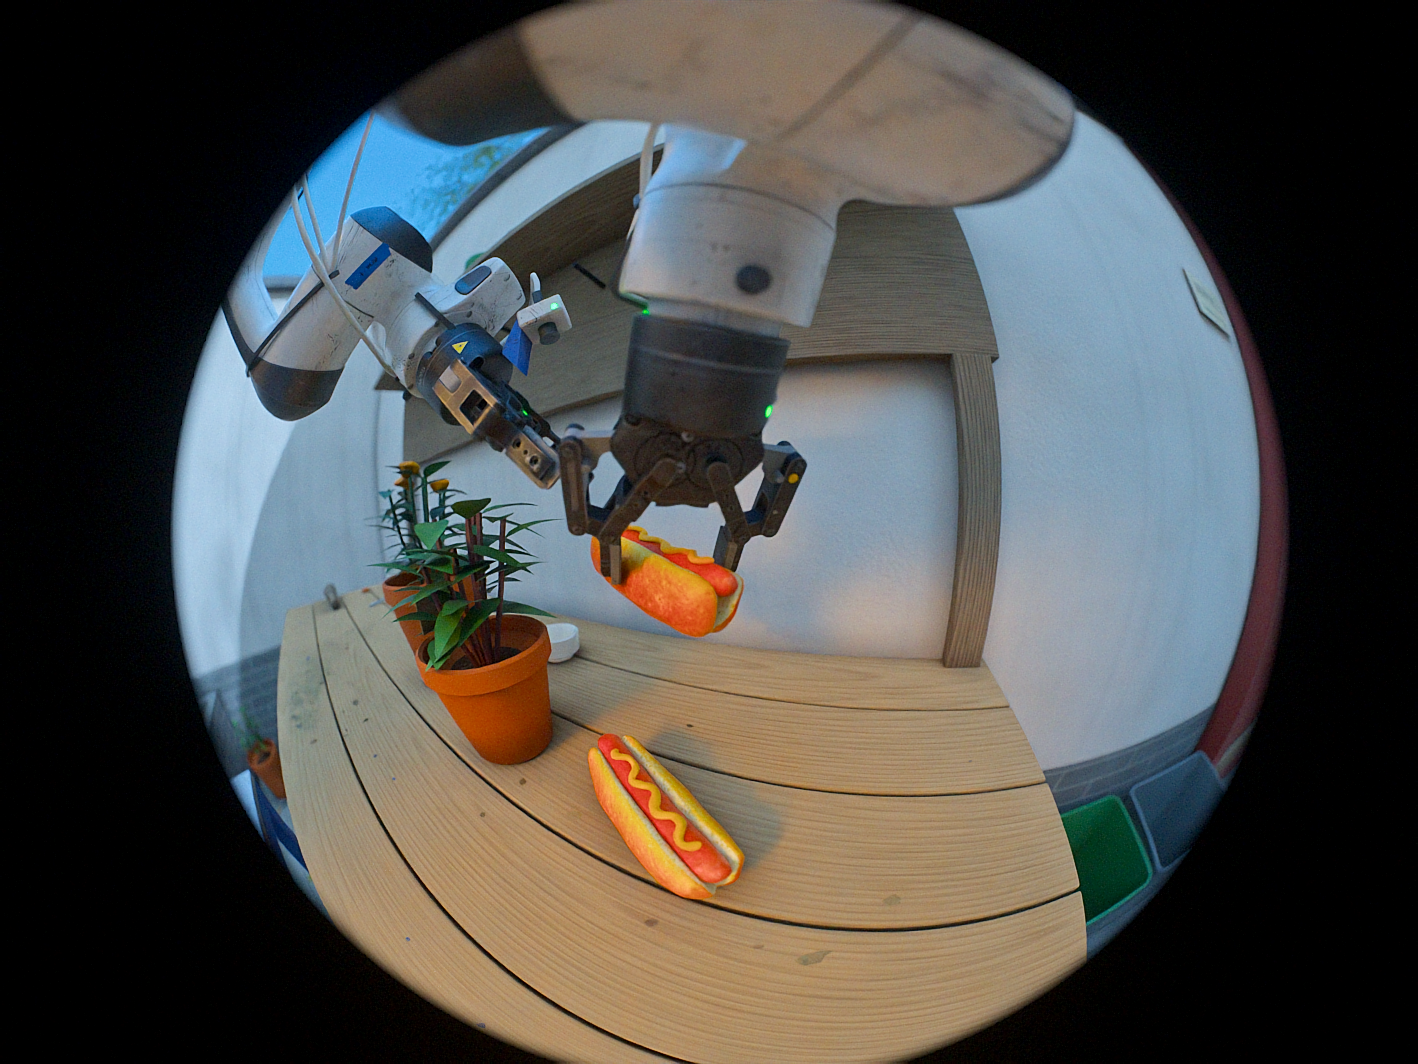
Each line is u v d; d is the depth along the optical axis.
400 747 0.187
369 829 0.078
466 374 0.144
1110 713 0.277
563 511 0.587
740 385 0.131
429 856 0.092
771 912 0.110
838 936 0.085
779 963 0.072
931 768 0.207
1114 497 0.268
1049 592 0.328
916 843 0.140
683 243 0.090
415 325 0.147
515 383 0.543
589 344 0.469
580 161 0.467
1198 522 0.172
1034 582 0.336
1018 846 0.100
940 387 0.350
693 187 0.076
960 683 0.316
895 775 0.211
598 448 0.164
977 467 0.313
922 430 0.369
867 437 0.395
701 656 0.452
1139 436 0.230
